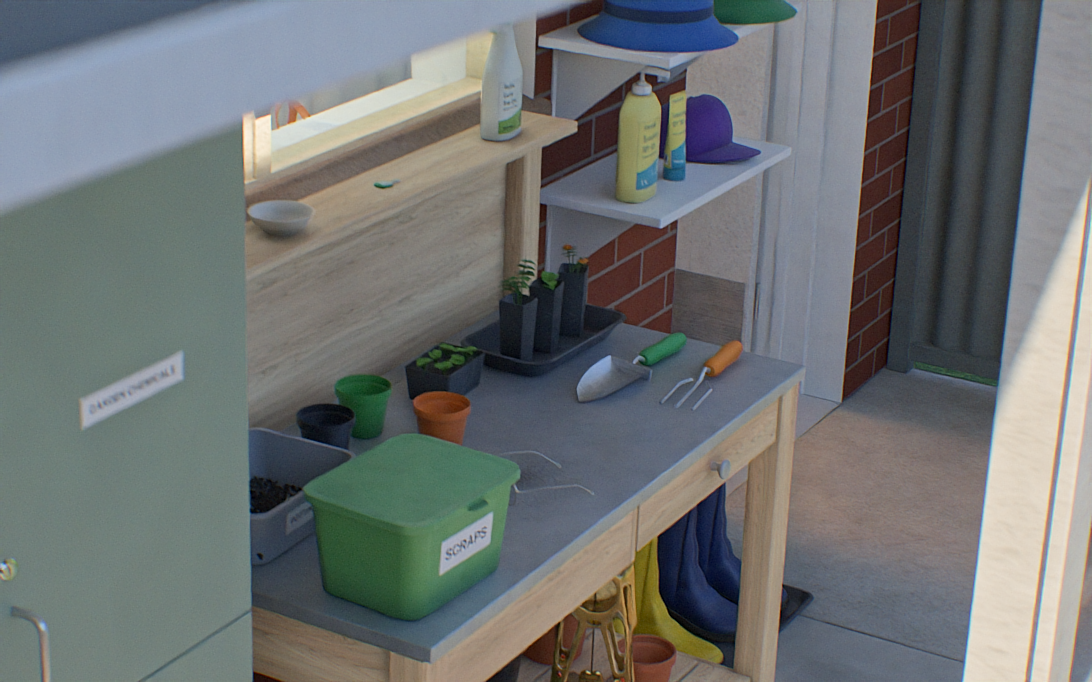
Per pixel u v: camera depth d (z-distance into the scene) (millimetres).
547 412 3648
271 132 3871
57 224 2238
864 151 5679
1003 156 5824
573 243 4260
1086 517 2266
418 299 3828
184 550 2550
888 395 5985
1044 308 2153
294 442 3313
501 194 4002
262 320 3434
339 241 3575
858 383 6014
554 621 3263
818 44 5629
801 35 5632
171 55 826
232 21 854
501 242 4040
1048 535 2183
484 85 3797
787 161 5759
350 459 3247
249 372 3433
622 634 4450
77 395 2323
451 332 3951
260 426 3491
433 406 3507
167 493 2498
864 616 4815
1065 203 2110
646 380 3787
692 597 4707
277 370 3499
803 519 5255
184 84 836
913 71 5873
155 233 2379
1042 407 2185
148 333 2406
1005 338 2183
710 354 3911
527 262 3776
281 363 3505
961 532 5216
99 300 2321
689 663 4099
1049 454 2196
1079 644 4725
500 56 3785
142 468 2447
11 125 758
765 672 4059
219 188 2461
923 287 6063
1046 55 2075
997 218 5887
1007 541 2249
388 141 3789
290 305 3492
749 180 5792
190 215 2426
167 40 822
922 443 5693
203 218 2448
